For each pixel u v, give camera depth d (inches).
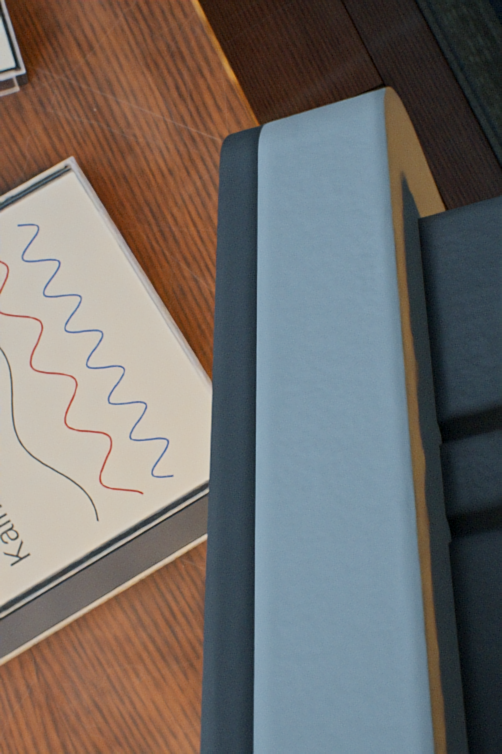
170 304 22.52
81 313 22.10
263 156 2.36
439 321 2.23
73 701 21.54
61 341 22.02
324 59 58.90
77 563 21.73
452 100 58.80
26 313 22.07
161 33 23.20
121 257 22.25
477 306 2.22
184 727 21.53
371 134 2.30
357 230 2.18
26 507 21.61
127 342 22.05
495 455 2.04
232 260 2.23
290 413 2.00
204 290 22.57
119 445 21.80
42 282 22.15
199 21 23.25
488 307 2.21
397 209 2.23
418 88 58.83
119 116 22.97
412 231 2.31
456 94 58.84
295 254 2.19
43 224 22.30
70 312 22.09
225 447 2.00
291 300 2.13
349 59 58.93
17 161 22.80
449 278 2.28
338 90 58.71
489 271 2.26
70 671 21.61
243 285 2.19
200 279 22.60
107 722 21.51
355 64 58.91
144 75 23.09
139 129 22.94
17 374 21.92
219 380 2.08
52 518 21.60
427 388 2.11
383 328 2.04
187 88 23.07
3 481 21.66
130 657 21.67
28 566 21.48
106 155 22.86
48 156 22.83
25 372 21.93
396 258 2.12
